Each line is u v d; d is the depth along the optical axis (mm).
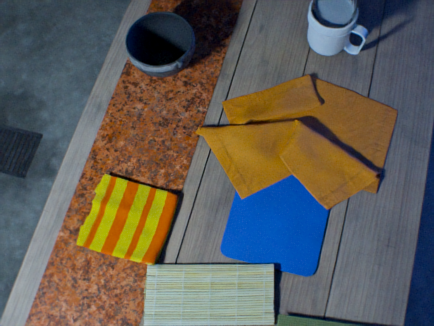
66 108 2169
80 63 2250
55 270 1047
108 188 1100
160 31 1208
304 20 1255
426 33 1232
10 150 2107
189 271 1027
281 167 1108
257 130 1124
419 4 1265
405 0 1270
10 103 2188
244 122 1137
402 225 1060
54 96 2193
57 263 1052
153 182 1111
